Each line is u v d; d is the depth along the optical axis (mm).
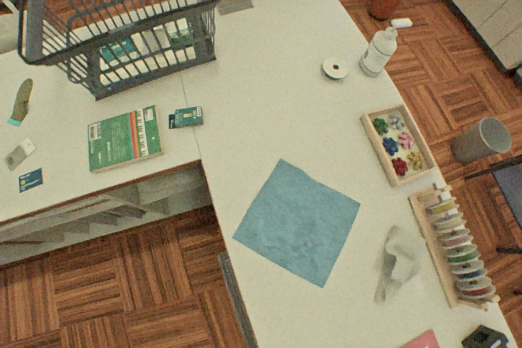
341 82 723
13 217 575
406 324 522
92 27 784
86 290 1311
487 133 1490
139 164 631
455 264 548
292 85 714
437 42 1988
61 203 597
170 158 638
